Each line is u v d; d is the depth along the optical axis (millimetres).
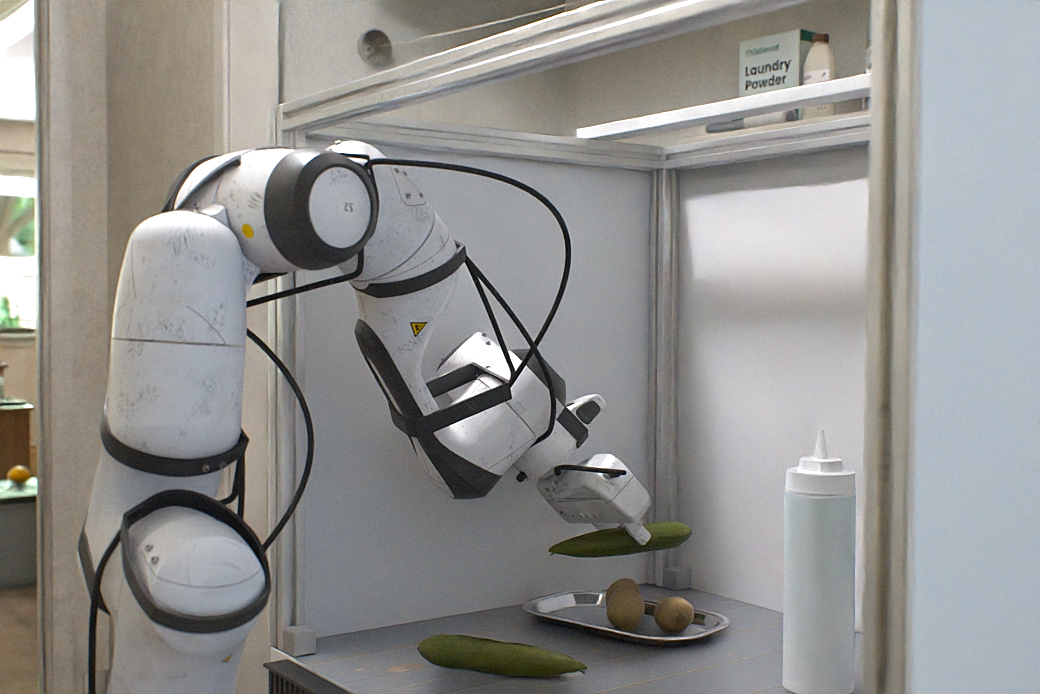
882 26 689
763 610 1555
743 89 2738
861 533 1443
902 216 680
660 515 1685
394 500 1469
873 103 695
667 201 1674
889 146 692
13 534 4840
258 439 2813
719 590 1636
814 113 2480
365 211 1041
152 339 977
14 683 3634
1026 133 728
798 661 1207
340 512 1427
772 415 1555
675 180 1682
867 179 1429
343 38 3013
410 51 3127
